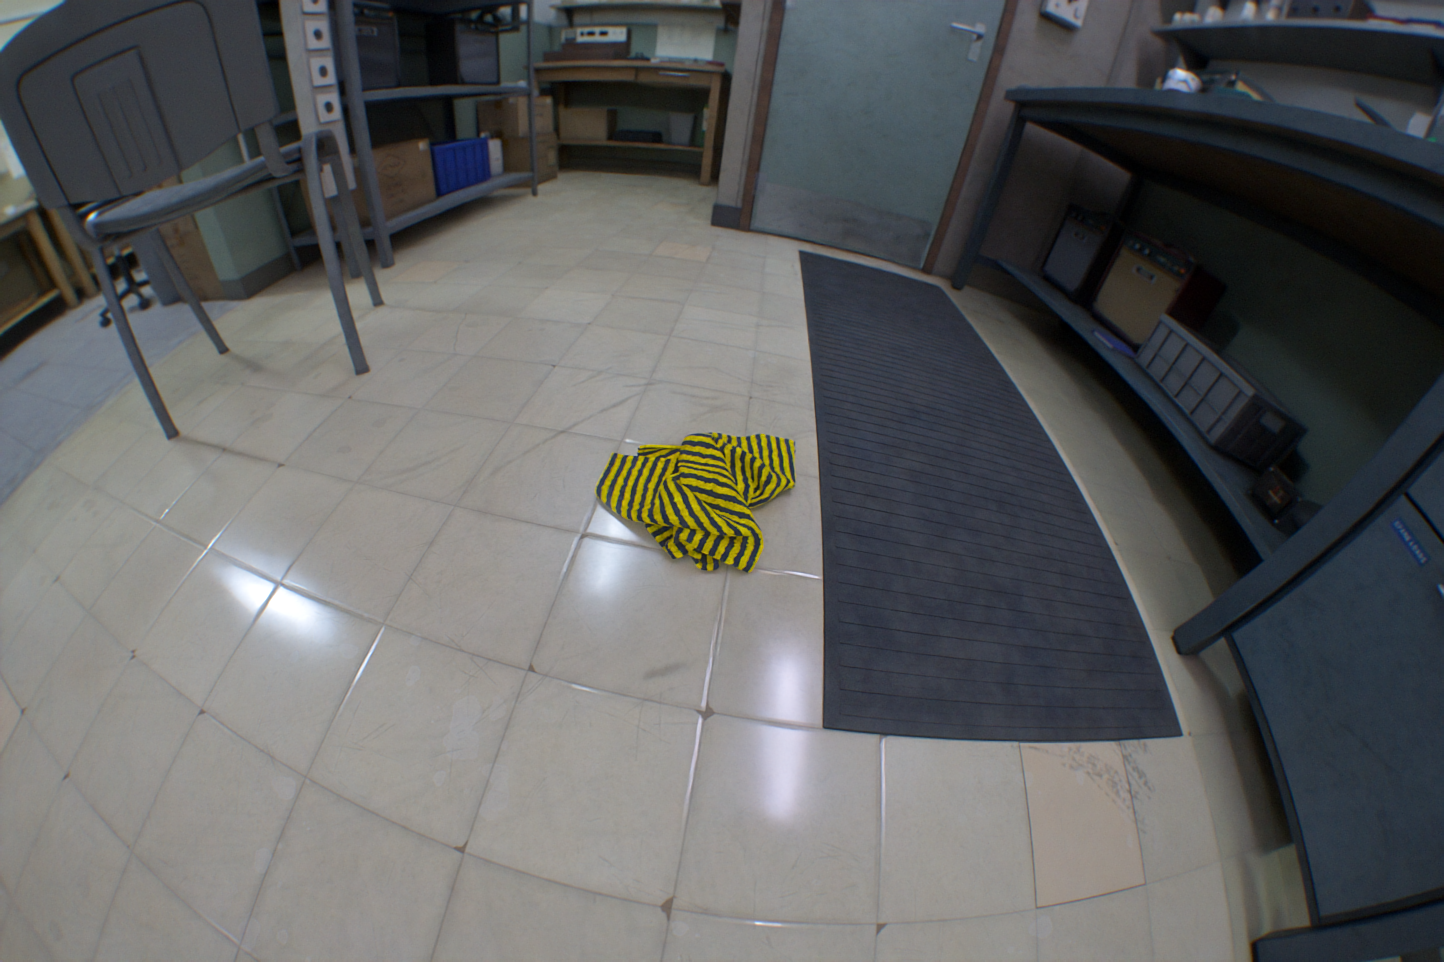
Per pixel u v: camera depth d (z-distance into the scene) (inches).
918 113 50.20
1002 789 15.44
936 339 46.77
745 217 68.21
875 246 67.64
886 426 32.67
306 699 15.06
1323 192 11.12
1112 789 14.89
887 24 41.52
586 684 17.86
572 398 31.25
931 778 15.94
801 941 11.61
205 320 30.04
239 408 27.80
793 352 39.42
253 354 33.76
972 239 58.08
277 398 28.98
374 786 13.46
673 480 23.63
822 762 16.40
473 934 10.67
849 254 68.50
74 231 11.23
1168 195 38.73
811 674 19.11
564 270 49.31
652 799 14.98
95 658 12.48
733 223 69.33
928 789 15.61
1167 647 20.69
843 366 38.42
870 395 35.58
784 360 38.13
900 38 42.59
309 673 15.87
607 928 11.58
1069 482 31.20
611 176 105.97
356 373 31.52
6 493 16.63
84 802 8.00
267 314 40.29
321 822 11.95
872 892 12.81
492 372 32.88
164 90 9.85
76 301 51.71
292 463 24.31
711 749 16.53
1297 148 9.33
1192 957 8.14
